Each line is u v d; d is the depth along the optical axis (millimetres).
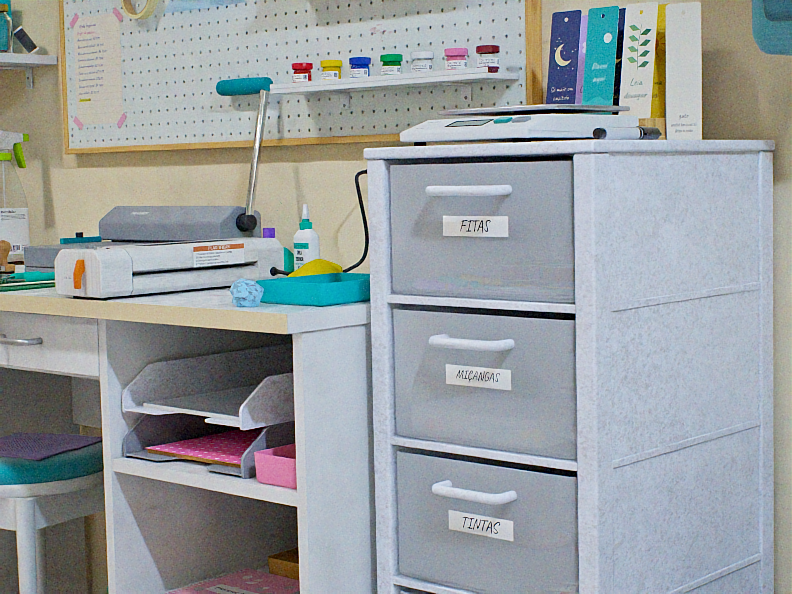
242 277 2227
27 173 3112
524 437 1769
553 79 2057
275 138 2563
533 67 2182
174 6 2716
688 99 1930
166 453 2082
